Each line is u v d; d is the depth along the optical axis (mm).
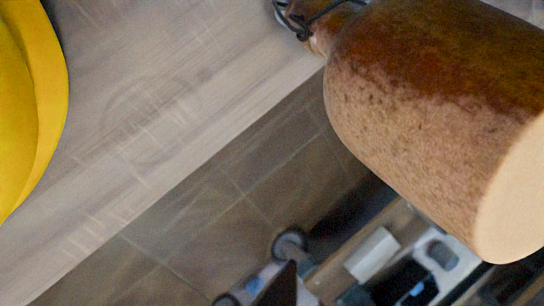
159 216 1330
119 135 305
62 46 263
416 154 186
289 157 1485
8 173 206
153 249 1373
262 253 1625
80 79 276
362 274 1515
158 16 283
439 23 195
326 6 279
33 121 212
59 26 258
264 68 338
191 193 1350
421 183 188
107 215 328
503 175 161
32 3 220
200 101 324
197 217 1402
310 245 1739
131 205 334
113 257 1314
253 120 354
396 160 196
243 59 326
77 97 280
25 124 206
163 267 1424
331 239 1788
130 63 287
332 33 266
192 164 344
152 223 1329
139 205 337
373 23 212
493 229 176
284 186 1529
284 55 342
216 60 316
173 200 1329
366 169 1703
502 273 2795
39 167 255
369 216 1845
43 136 245
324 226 1730
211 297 1595
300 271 1466
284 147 1451
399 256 1662
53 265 324
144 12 277
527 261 1472
